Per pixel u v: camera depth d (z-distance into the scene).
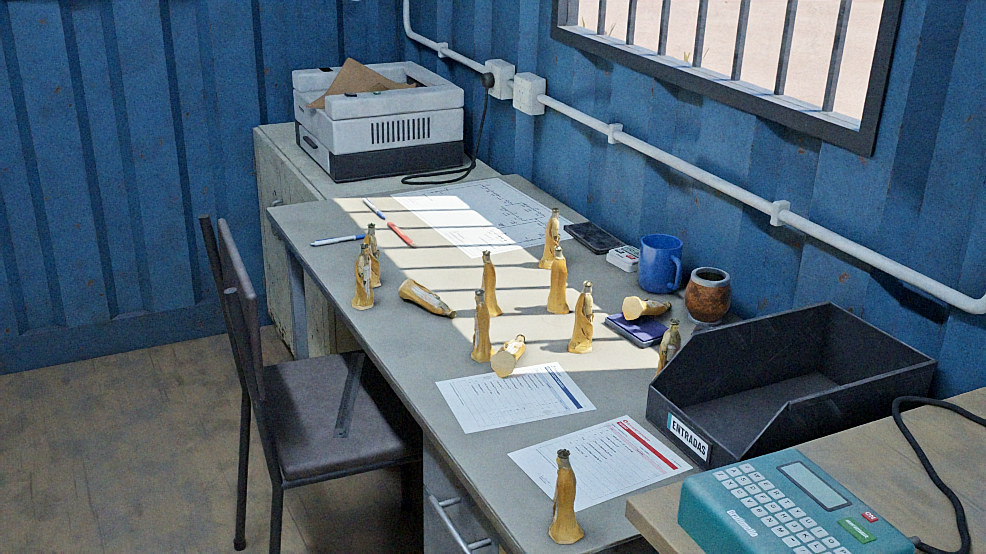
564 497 1.137
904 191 1.379
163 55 2.761
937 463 1.078
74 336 2.965
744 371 1.470
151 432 2.655
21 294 2.877
